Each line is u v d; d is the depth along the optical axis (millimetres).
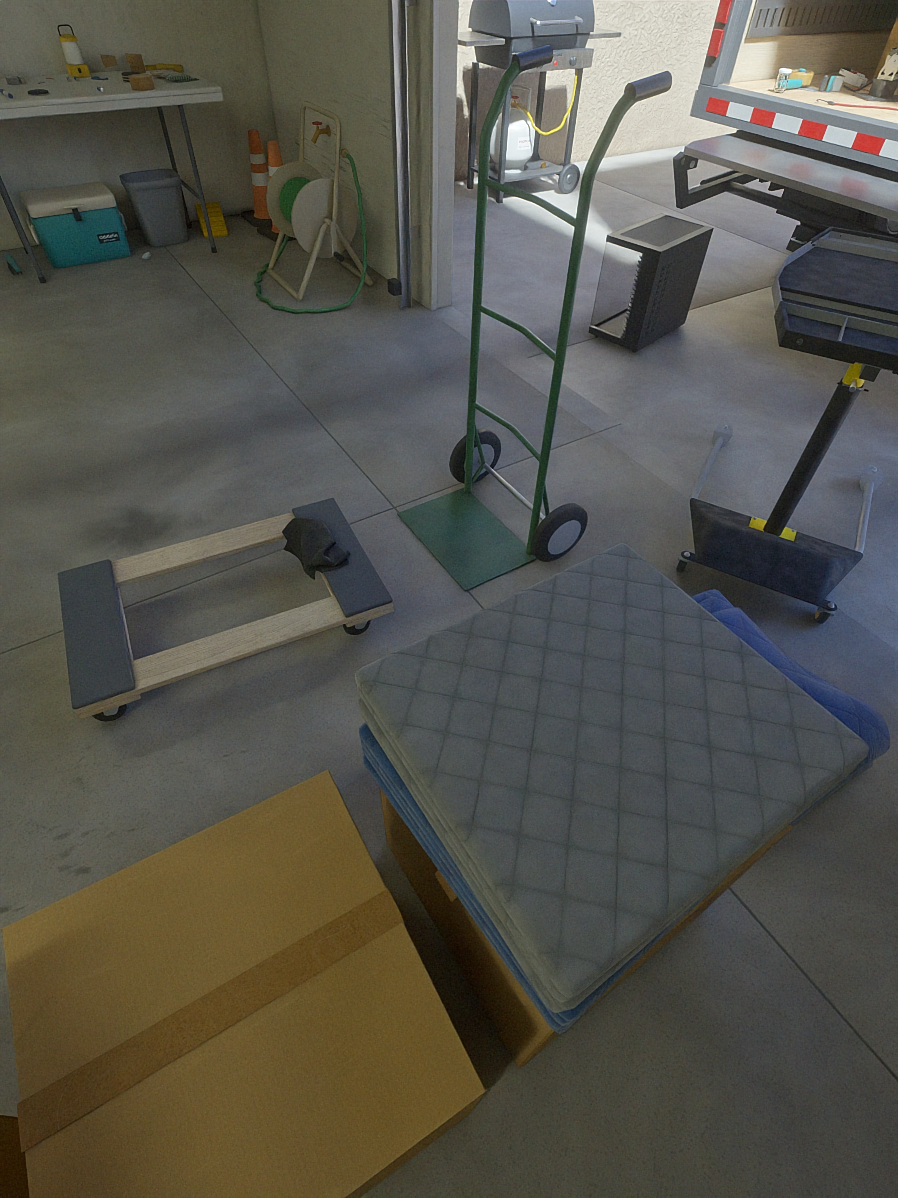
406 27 2375
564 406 2548
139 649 1668
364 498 2119
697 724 807
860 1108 1057
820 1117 1047
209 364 2710
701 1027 1129
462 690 834
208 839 913
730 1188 986
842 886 1300
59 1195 659
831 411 1583
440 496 2125
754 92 2762
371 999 784
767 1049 1109
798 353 2914
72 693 1389
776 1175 997
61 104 2811
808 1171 1002
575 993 610
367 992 789
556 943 631
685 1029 1126
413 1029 764
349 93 3003
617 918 649
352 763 1461
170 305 3097
